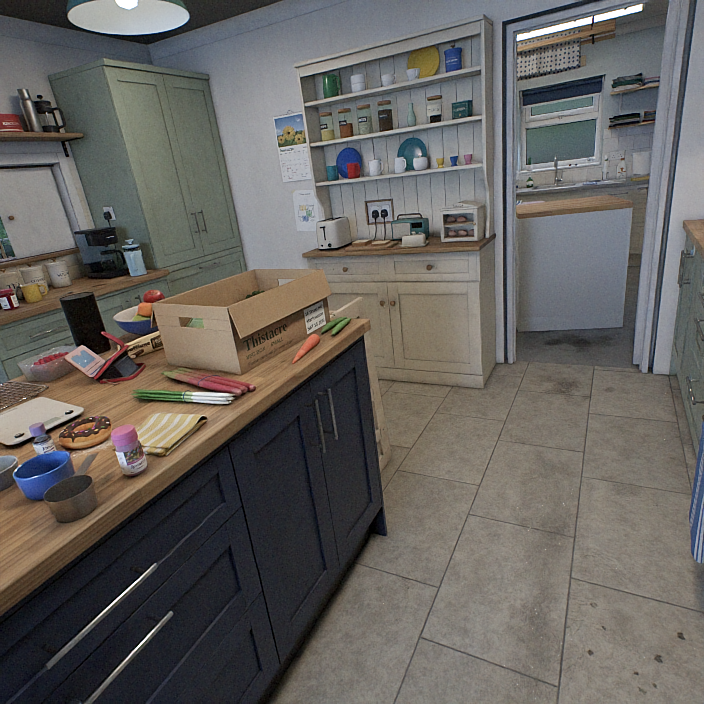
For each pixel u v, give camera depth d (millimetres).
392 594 1688
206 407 1137
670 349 2896
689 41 2456
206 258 3691
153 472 900
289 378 1247
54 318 2647
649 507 1935
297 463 1356
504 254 3174
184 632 1018
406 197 3257
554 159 5630
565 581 1656
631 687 1324
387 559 1838
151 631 881
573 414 2651
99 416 1069
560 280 3724
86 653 815
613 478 2120
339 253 3152
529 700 1320
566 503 2008
